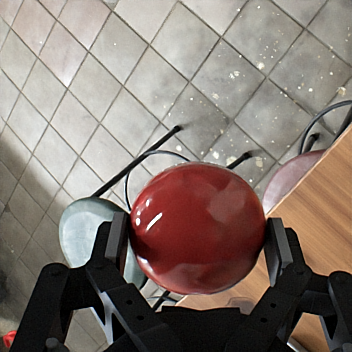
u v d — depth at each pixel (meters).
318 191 0.588
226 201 0.227
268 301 0.182
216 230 0.220
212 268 0.220
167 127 1.780
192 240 0.218
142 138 1.833
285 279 0.201
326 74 1.503
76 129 1.970
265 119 1.610
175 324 0.174
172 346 0.154
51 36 1.956
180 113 1.745
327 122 1.523
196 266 0.219
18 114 2.111
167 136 1.677
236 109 1.650
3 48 2.093
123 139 1.872
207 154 1.725
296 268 0.206
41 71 2.009
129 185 1.895
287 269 0.207
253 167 1.654
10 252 2.311
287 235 0.238
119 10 1.794
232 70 1.635
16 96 2.099
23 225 2.224
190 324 0.175
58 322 0.175
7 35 2.073
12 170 2.191
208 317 0.179
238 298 0.661
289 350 0.165
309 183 0.591
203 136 1.719
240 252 0.224
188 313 0.180
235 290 0.661
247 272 0.233
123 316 0.168
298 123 1.564
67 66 1.941
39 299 0.177
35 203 2.156
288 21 1.530
